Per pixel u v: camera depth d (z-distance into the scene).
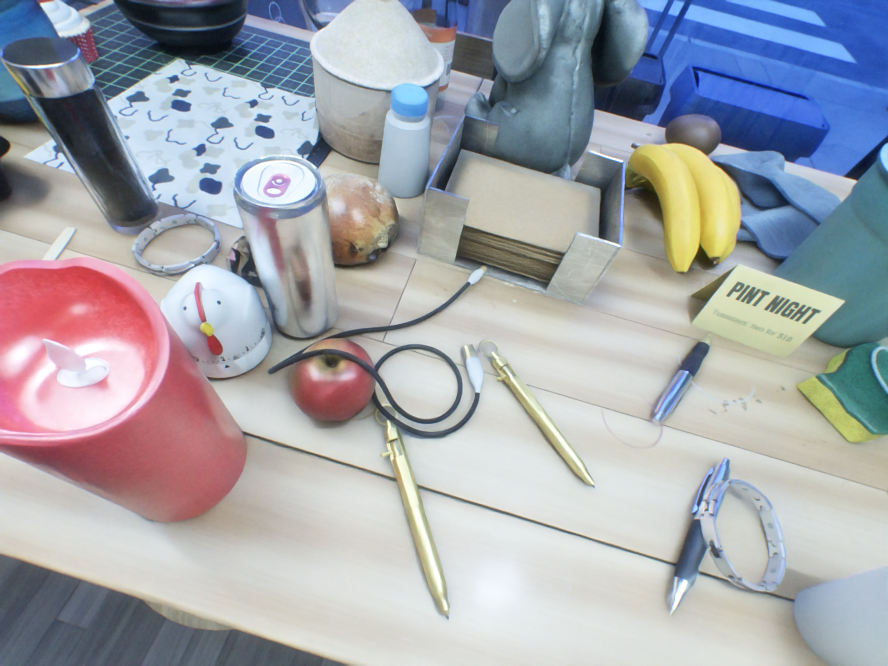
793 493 0.349
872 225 0.376
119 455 0.184
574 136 0.496
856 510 0.349
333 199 0.389
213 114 0.528
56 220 0.403
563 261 0.398
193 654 1.034
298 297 0.315
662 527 0.318
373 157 0.514
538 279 0.438
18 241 0.383
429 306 0.408
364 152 0.508
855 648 0.253
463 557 0.287
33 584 1.066
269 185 0.259
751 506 0.338
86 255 0.385
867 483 0.365
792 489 0.351
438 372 0.367
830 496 0.353
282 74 0.609
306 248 0.280
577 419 0.360
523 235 0.409
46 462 0.169
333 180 0.402
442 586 0.266
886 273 0.380
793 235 0.537
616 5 0.439
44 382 0.185
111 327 0.201
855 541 0.333
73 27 0.521
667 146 0.500
